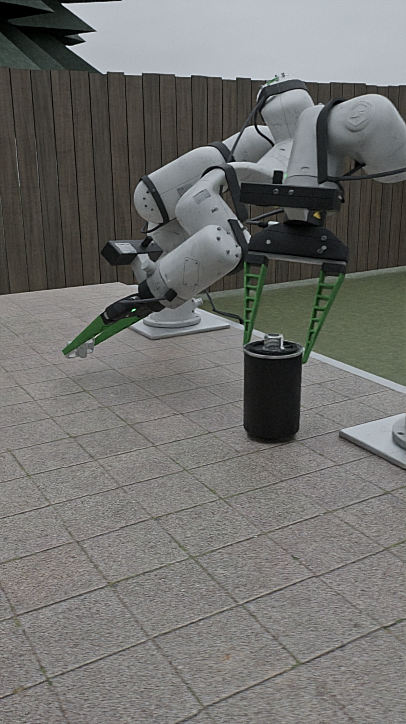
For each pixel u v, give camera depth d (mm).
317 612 576
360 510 737
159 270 1039
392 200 6947
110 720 470
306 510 738
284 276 6452
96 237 5370
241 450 886
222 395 1084
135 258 1077
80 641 546
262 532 697
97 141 5187
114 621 569
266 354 873
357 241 6832
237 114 5765
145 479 812
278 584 614
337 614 574
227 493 777
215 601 592
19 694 494
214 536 691
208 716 472
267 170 1106
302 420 981
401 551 662
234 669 515
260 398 887
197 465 846
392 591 602
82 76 5010
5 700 488
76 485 800
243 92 5745
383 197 6872
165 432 946
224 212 1056
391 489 781
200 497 769
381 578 621
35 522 721
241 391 1101
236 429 953
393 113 845
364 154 873
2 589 612
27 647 540
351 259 6848
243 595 600
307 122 914
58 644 543
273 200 854
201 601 592
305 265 6554
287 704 482
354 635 549
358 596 596
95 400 1069
